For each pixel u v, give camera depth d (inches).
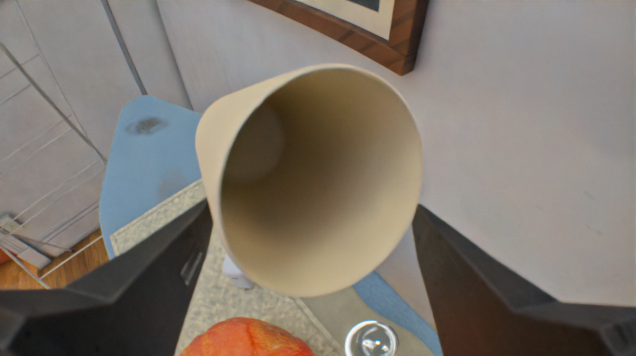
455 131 9.63
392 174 4.47
